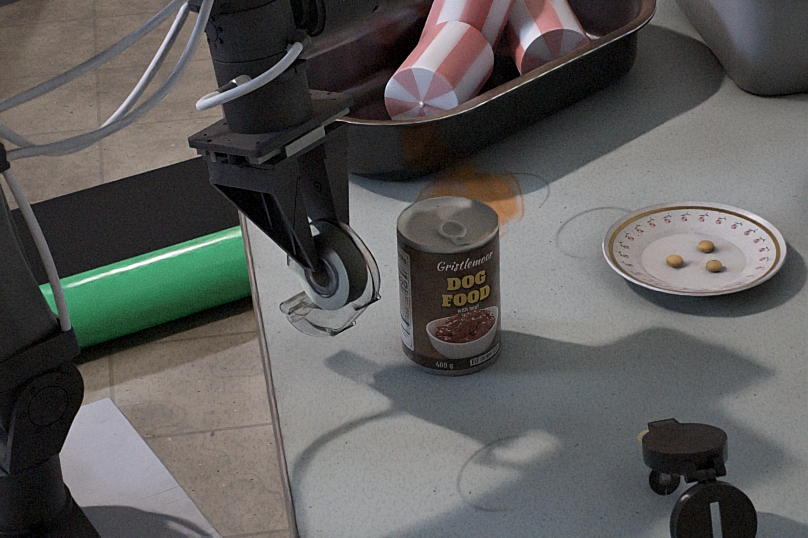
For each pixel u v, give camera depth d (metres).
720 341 1.547
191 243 2.986
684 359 1.529
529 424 1.467
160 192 3.318
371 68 1.923
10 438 1.418
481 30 1.883
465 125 1.770
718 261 1.624
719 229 1.670
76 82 3.684
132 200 3.299
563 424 1.465
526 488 1.404
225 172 1.467
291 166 1.447
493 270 1.495
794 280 1.616
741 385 1.497
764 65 1.863
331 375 1.529
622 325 1.571
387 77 1.934
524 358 1.538
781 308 1.583
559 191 1.751
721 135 1.826
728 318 1.574
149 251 3.161
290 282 1.643
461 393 1.503
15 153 1.319
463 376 1.521
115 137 3.497
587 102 1.890
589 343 1.552
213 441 2.741
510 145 1.825
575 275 1.635
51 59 3.770
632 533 1.358
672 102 1.884
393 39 1.930
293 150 1.441
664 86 1.912
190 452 2.722
